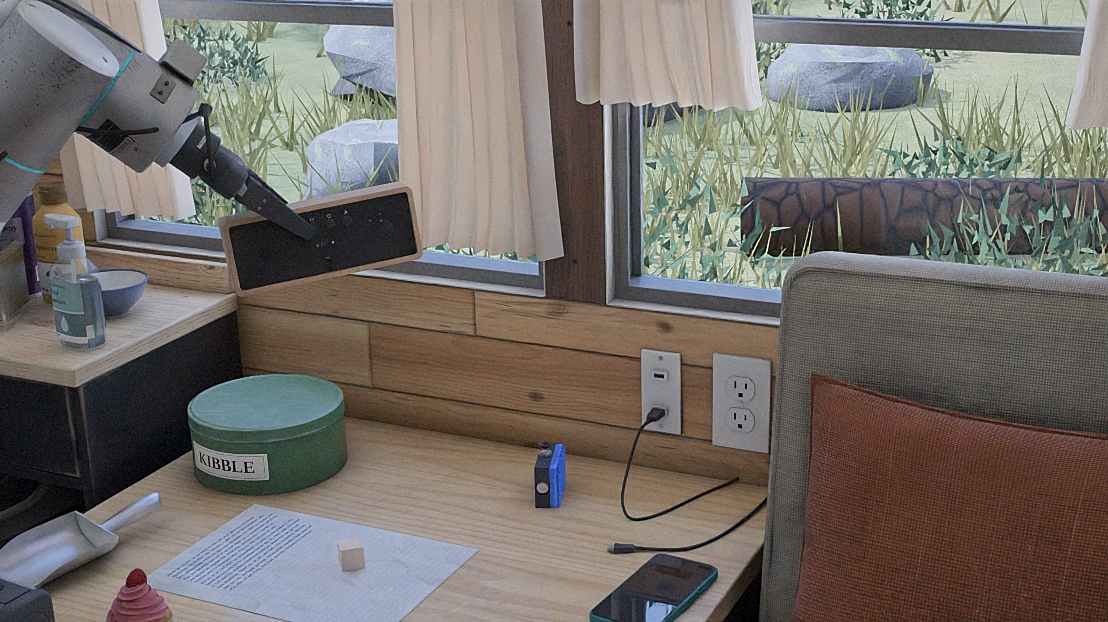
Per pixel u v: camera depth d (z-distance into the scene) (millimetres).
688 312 1767
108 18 1964
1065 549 1284
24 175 1322
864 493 1388
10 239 2014
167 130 1413
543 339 1863
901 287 1459
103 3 1956
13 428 1866
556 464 1739
